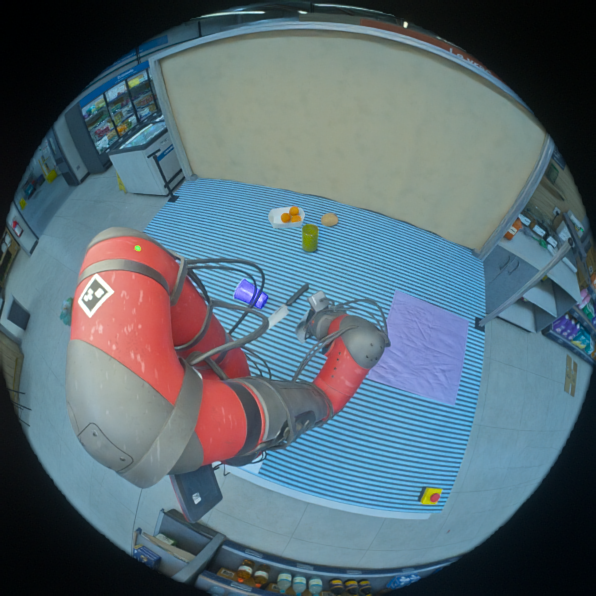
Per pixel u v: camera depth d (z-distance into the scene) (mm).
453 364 868
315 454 752
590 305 1079
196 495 284
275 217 1213
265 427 241
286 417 274
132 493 1241
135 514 1135
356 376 445
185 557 666
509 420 1425
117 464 108
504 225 837
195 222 1225
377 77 593
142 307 168
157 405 139
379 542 1101
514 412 1448
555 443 1104
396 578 729
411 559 938
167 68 663
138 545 580
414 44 358
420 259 1092
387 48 450
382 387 849
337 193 1210
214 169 1324
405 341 921
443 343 909
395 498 652
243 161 1205
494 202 821
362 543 1114
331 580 814
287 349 923
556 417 1273
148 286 181
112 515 1054
